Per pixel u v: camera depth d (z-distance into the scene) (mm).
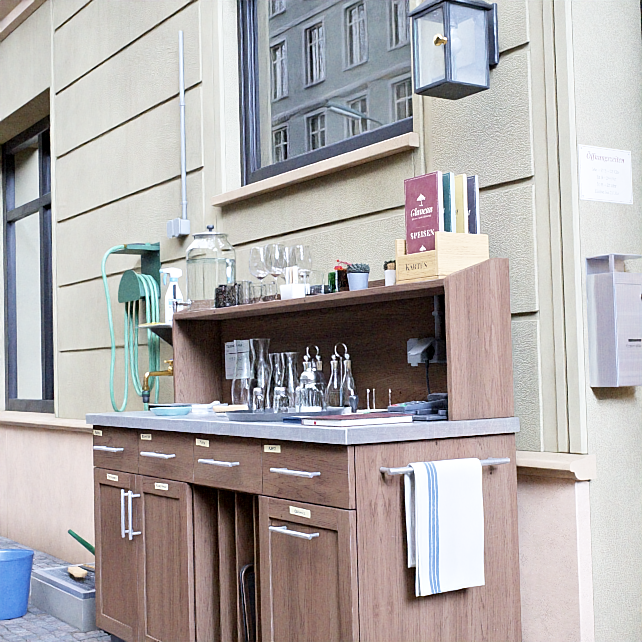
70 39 6029
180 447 3375
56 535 6122
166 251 4955
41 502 6343
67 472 5973
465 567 2681
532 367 2958
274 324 3956
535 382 2948
